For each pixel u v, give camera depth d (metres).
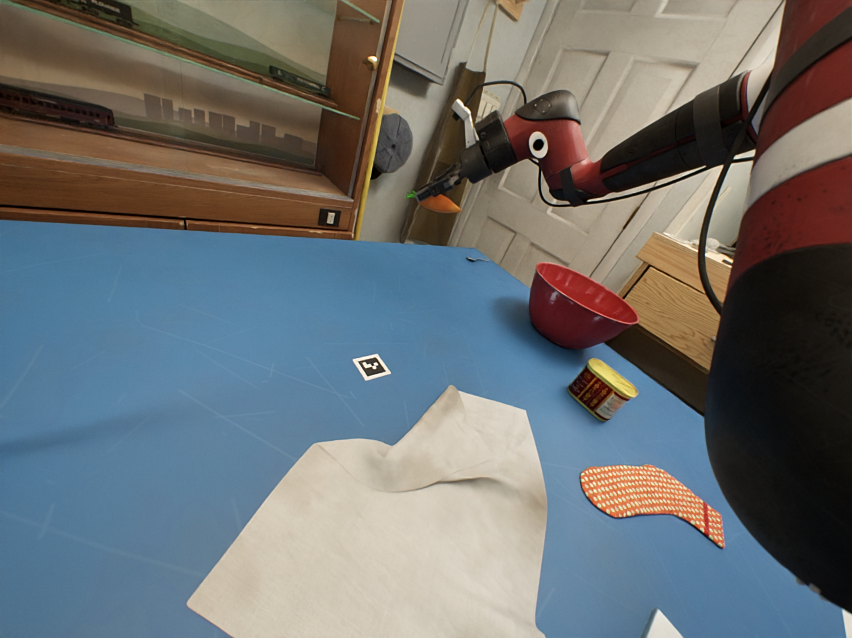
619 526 0.433
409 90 1.234
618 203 1.226
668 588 0.383
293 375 0.456
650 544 0.426
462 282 0.951
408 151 1.263
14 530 0.240
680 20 1.023
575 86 1.300
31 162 0.562
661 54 1.071
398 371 0.538
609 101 1.213
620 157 0.482
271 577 0.270
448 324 0.722
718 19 0.957
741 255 0.160
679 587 0.389
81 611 0.220
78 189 0.619
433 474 0.393
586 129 1.284
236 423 0.370
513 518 0.390
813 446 0.110
